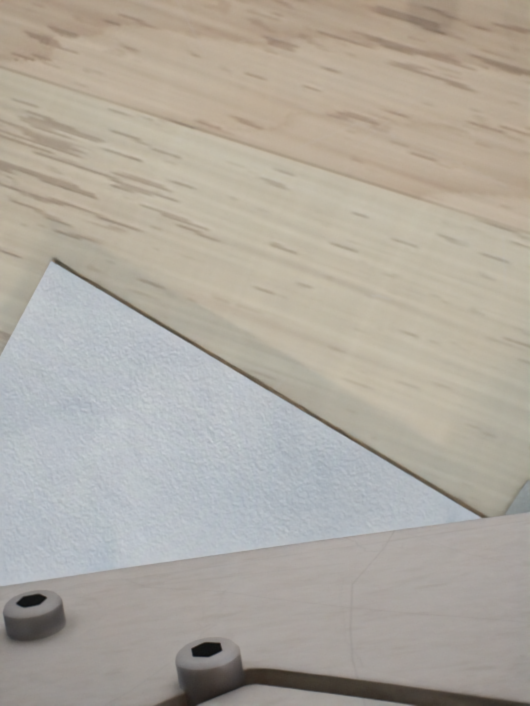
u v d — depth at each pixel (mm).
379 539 116
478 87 293
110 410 306
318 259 299
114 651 105
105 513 306
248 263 302
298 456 297
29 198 313
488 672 96
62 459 308
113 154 309
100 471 306
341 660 100
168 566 117
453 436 292
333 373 297
